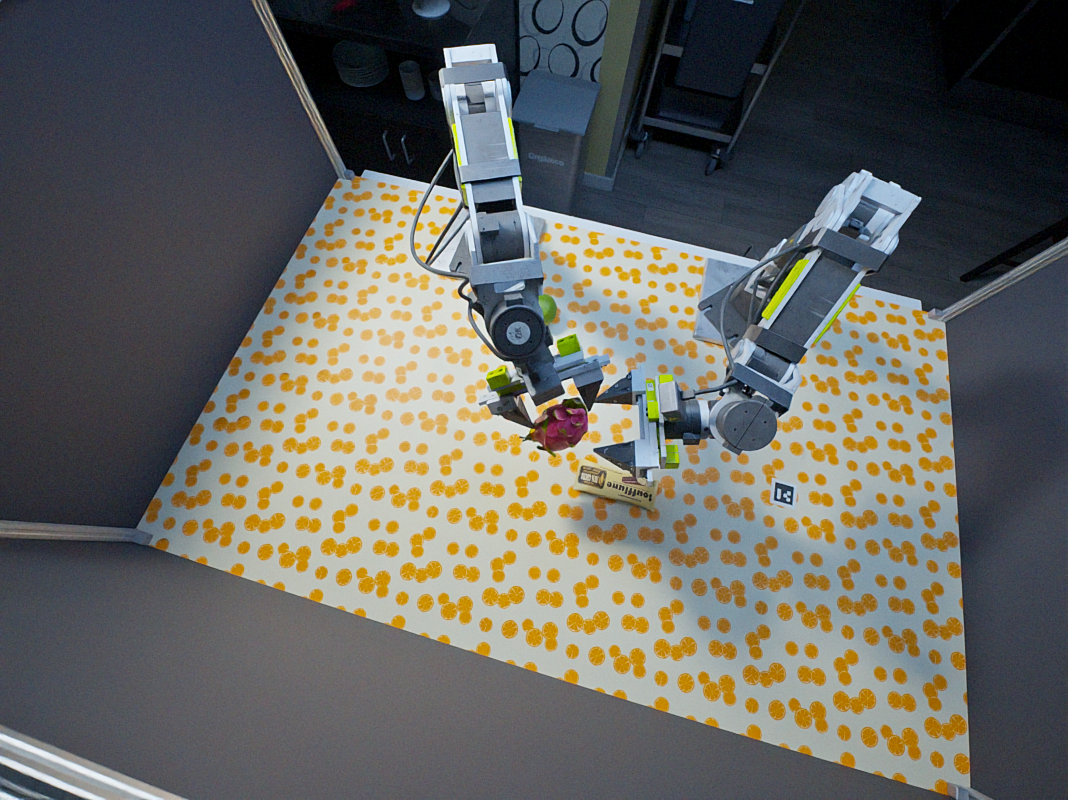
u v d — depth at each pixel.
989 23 2.208
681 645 0.704
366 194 1.023
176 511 0.762
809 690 0.685
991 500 0.732
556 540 0.758
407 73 1.536
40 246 0.518
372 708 0.397
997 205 2.246
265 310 0.908
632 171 2.266
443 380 0.860
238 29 0.689
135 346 0.667
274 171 0.843
